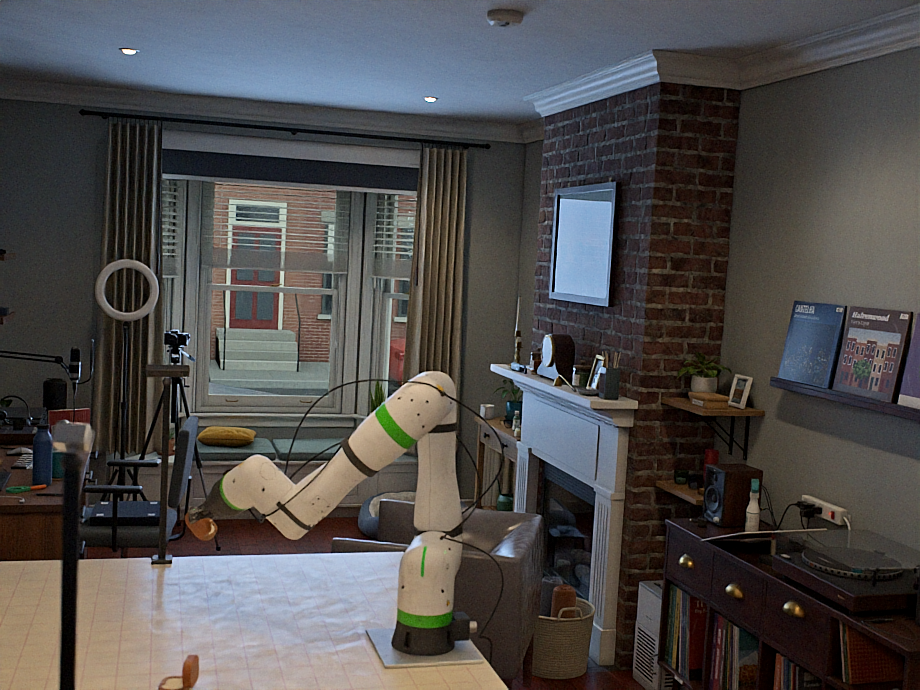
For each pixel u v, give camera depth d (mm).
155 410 6565
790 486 4131
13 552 4036
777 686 3461
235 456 6798
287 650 2554
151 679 2344
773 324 4272
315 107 6621
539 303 5737
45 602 2795
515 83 5338
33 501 4075
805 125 4099
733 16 3675
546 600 4655
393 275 7468
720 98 4524
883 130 3664
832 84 3944
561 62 4703
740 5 3517
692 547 3976
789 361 4083
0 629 2590
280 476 2596
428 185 6896
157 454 6882
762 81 4377
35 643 2513
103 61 5341
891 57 3634
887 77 3651
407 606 2553
